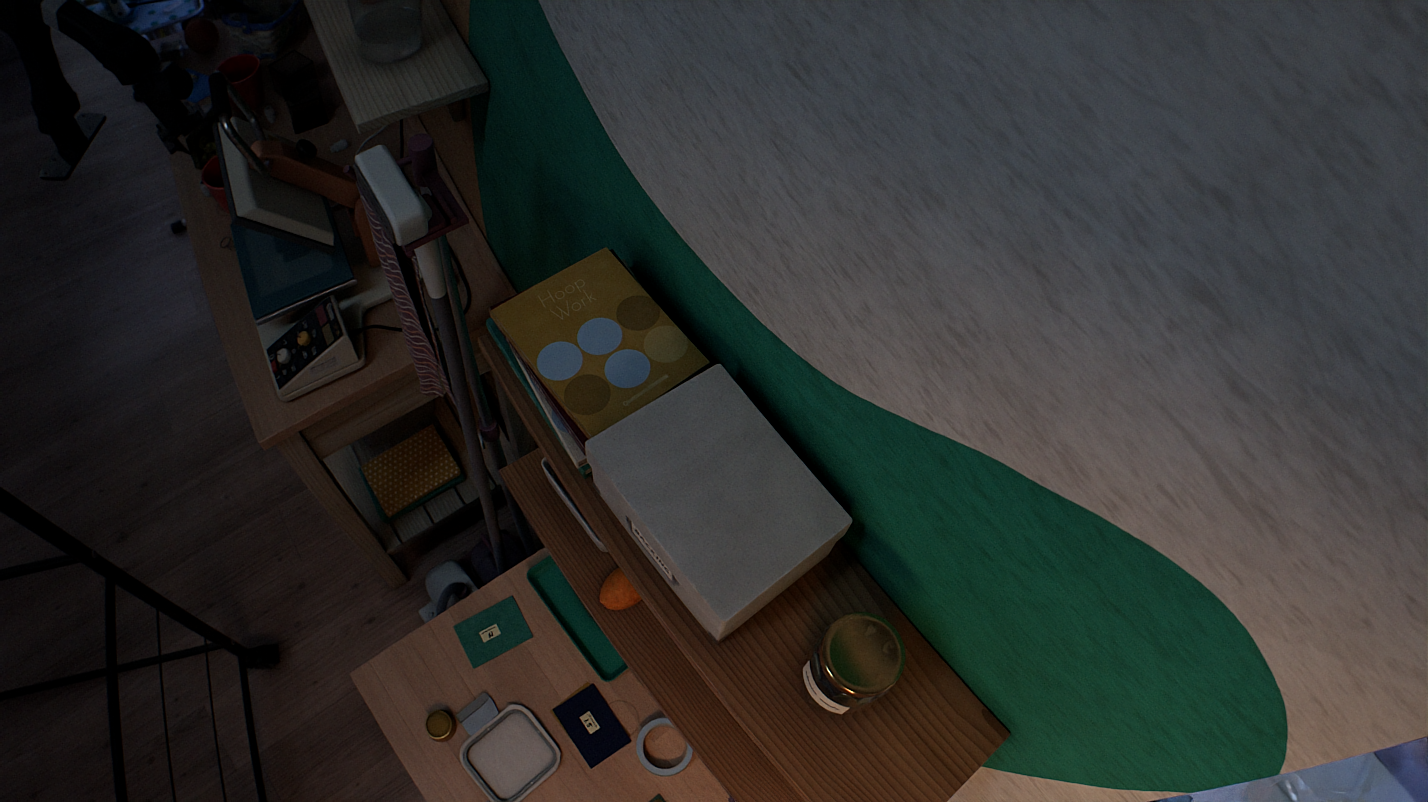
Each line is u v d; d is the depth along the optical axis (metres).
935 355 0.543
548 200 0.937
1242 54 0.312
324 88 1.279
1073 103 0.377
